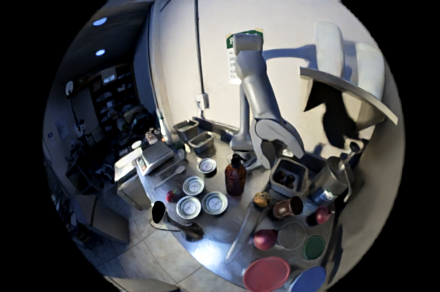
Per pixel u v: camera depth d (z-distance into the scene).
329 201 0.219
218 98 0.648
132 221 0.760
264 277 0.081
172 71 0.813
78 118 0.964
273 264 0.109
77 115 0.899
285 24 0.195
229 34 0.364
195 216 0.293
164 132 0.644
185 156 0.560
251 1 0.171
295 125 0.423
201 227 0.261
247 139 0.437
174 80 0.860
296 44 0.231
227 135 0.725
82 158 0.717
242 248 0.196
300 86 0.326
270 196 0.358
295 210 0.213
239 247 0.211
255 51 0.165
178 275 0.340
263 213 0.277
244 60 0.172
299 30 0.179
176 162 0.546
